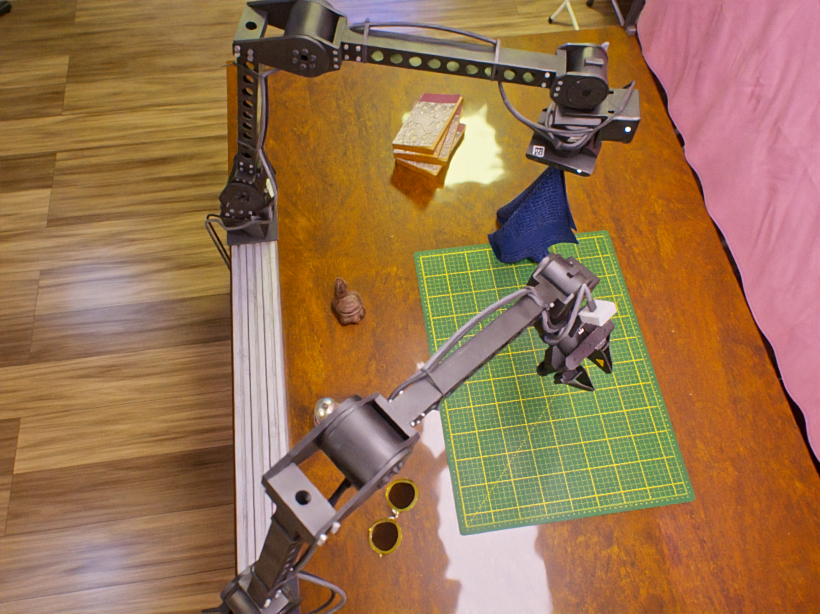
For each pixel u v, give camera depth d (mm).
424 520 1070
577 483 1099
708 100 1335
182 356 1959
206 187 2243
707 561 1050
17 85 2439
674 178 1400
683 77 1414
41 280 2067
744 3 1172
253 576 752
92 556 1701
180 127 2362
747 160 1208
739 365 1206
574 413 1155
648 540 1062
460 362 695
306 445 589
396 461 582
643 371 1194
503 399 1164
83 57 2511
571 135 881
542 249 1241
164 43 2553
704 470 1116
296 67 822
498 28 2627
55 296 2042
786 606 1022
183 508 1760
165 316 2018
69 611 1641
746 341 1228
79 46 2537
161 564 1695
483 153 1421
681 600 1023
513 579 1032
